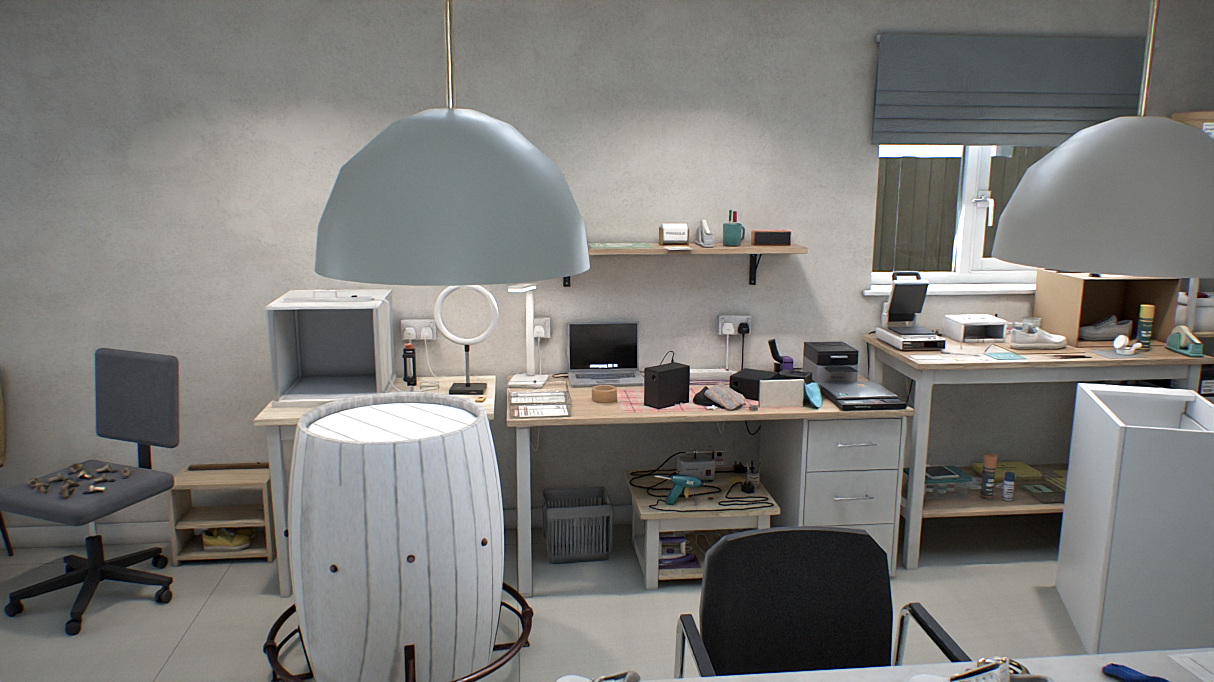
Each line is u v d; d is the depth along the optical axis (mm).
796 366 4286
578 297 4105
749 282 4174
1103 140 1047
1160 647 3134
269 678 3065
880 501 3711
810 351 4034
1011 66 4063
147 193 3814
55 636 3318
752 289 4187
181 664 3145
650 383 3596
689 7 3905
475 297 4053
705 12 3917
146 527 4085
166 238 3858
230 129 3799
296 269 3943
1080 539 3420
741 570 2166
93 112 3728
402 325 4009
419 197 888
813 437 3622
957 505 3936
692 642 1988
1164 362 3793
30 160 3738
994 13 4055
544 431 4213
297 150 3845
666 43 3925
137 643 3275
